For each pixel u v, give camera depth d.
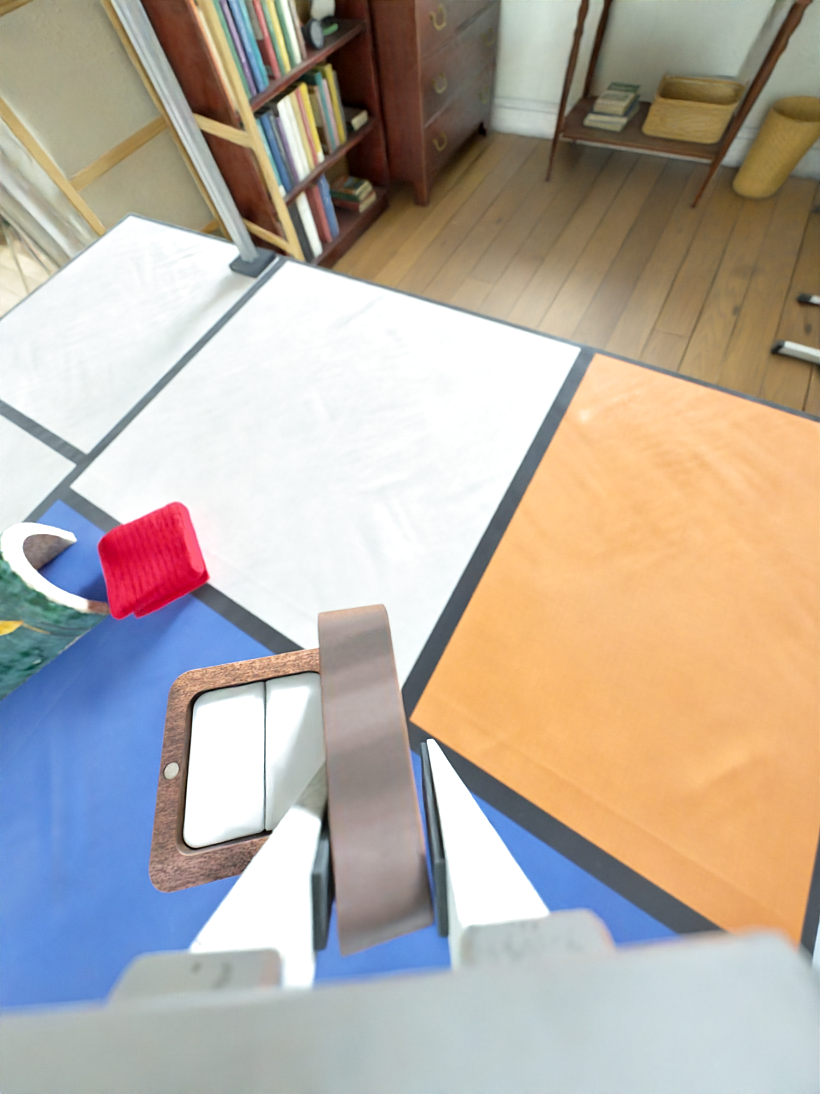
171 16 0.955
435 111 1.655
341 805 0.061
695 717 0.284
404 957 0.248
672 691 0.293
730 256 1.552
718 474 0.360
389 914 0.055
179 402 0.476
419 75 1.472
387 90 1.570
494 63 1.876
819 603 0.306
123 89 1.065
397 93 1.561
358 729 0.067
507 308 1.566
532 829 0.268
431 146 1.740
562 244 1.692
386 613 0.079
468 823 0.058
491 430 0.408
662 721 0.286
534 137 2.086
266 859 0.053
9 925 0.277
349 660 0.072
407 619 0.337
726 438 0.374
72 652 0.359
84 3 0.928
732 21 1.462
